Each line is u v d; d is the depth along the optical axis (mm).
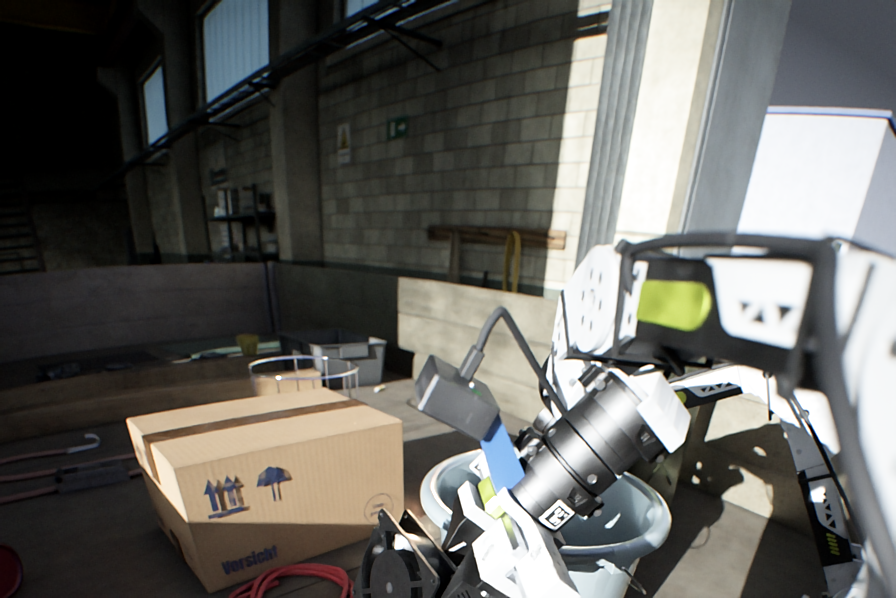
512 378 1705
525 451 301
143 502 986
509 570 303
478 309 1699
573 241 2661
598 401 283
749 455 1219
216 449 693
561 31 2192
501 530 312
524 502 312
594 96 2237
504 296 1594
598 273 245
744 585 946
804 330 122
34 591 714
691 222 1967
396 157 3373
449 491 596
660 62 1623
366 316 2206
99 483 1030
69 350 2227
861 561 577
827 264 99
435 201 3272
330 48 2910
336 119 3682
